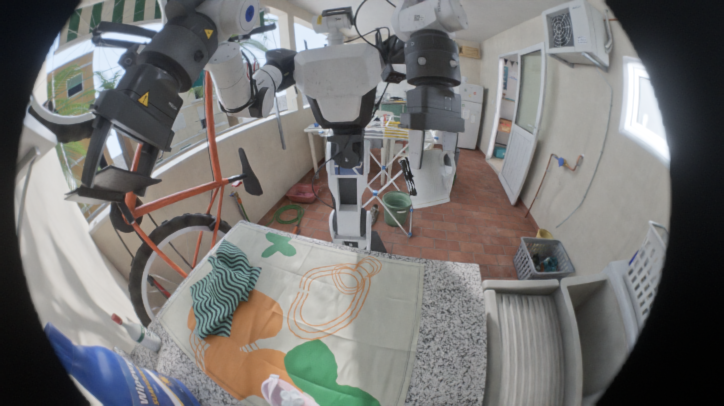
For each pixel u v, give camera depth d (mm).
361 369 198
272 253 412
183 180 971
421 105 222
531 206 1441
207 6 97
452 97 222
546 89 980
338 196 802
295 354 221
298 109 2194
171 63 99
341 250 412
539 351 154
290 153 2207
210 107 564
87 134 138
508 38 1356
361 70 441
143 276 344
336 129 659
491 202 1870
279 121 1848
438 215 1792
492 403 105
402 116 244
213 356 193
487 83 2557
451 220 1705
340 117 571
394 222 1673
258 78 412
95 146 53
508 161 2006
